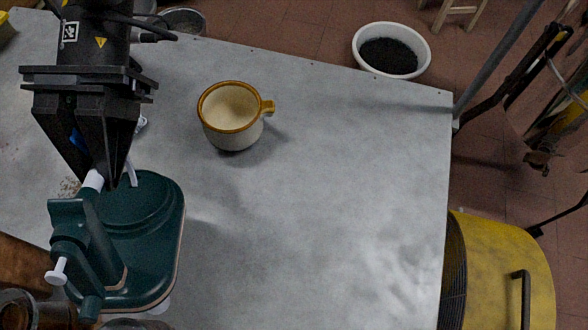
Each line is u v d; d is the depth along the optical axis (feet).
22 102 2.045
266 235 1.666
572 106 2.692
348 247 1.643
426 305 1.515
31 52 2.260
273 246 1.641
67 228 0.794
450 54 5.872
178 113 2.007
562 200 4.559
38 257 1.443
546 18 6.511
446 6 5.522
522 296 1.887
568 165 3.121
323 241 1.655
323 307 1.512
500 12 6.512
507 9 6.574
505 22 6.366
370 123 1.990
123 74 0.843
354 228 1.688
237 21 6.182
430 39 6.040
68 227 0.797
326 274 1.581
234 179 1.808
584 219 4.417
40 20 2.427
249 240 1.653
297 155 1.882
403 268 1.597
